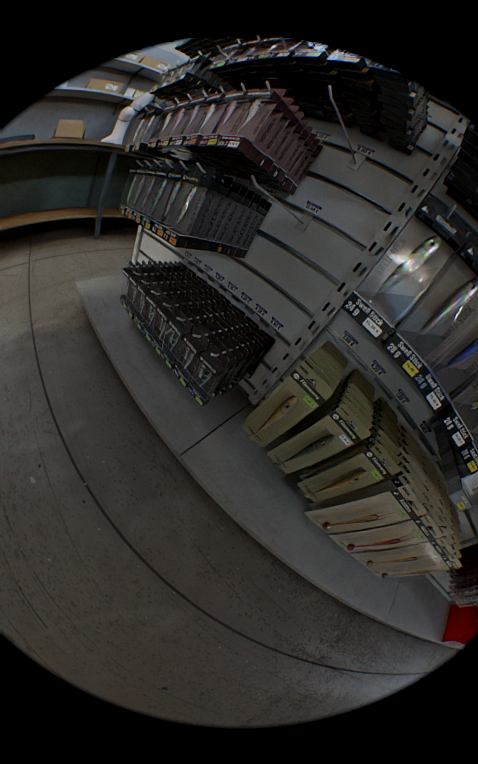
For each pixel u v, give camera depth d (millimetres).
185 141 171
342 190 230
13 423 321
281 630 267
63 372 494
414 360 154
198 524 430
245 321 467
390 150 127
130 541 330
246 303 474
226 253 363
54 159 475
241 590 340
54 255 808
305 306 388
